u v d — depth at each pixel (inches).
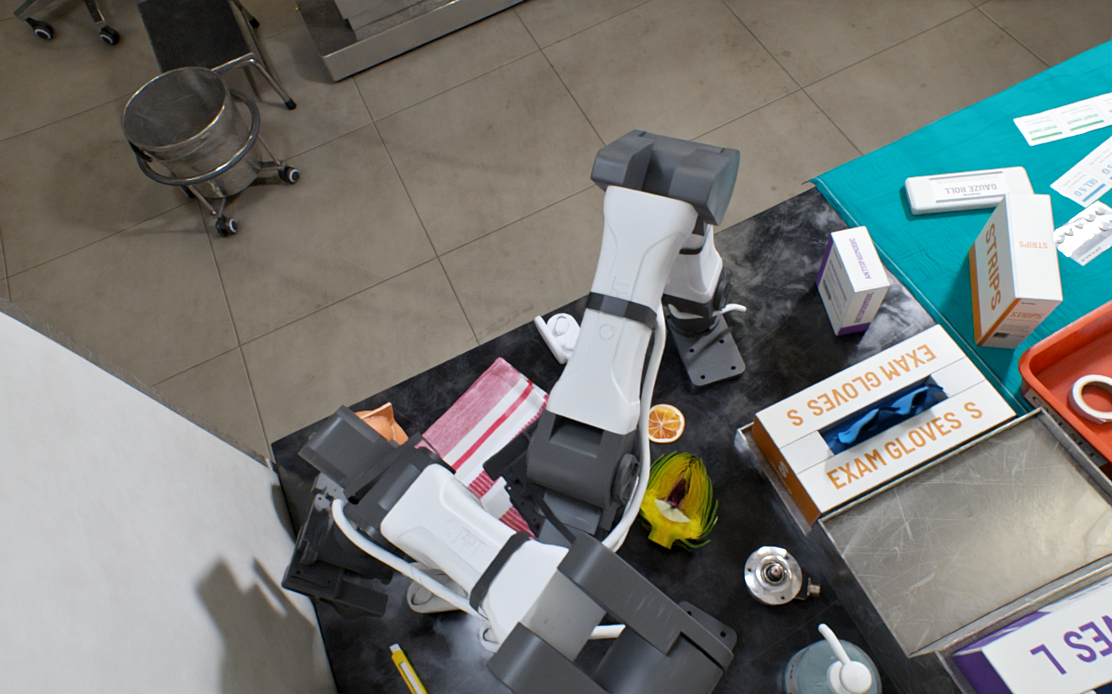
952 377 31.91
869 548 28.94
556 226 83.17
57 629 18.98
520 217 84.42
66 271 89.59
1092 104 40.92
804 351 36.81
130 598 22.06
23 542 19.23
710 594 32.27
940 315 36.69
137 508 24.51
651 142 23.03
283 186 91.29
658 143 23.63
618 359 21.50
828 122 84.61
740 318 38.10
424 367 77.16
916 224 39.16
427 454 23.63
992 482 29.46
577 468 21.75
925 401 32.53
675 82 90.52
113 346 83.66
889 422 32.32
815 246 39.44
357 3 92.09
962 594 27.80
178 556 25.52
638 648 16.94
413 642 33.03
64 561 20.22
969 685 23.84
